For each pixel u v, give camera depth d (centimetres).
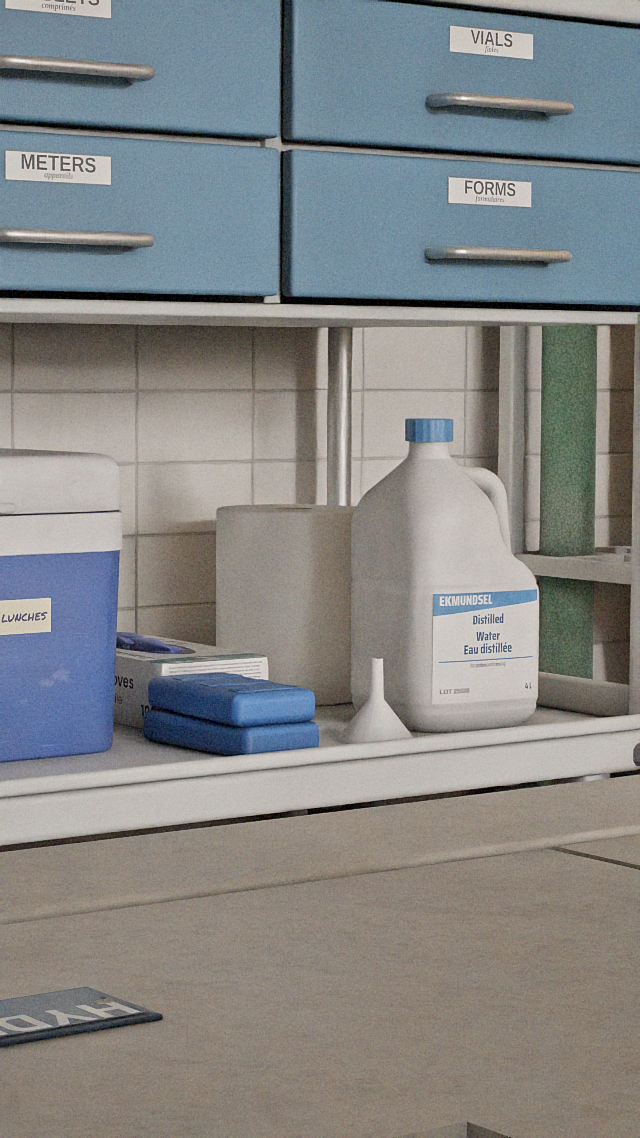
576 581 308.3
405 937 57.9
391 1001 52.1
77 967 54.9
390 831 70.1
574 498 307.4
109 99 214.6
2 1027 49.3
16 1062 47.4
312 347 299.5
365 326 284.2
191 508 291.1
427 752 239.7
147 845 67.8
